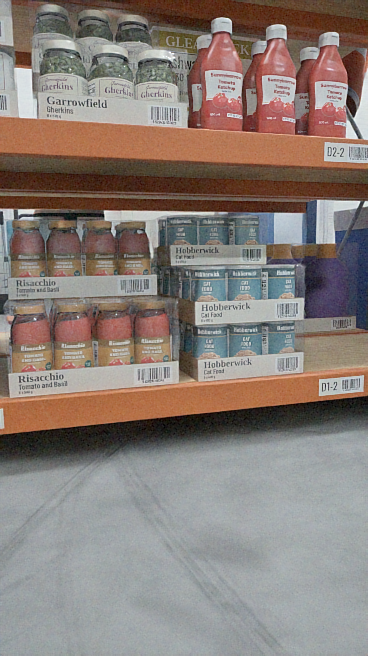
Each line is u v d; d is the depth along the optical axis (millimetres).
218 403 1017
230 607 566
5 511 791
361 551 670
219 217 1171
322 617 548
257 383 1037
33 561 658
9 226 2919
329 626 535
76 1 1269
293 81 999
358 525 735
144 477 908
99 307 974
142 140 907
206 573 628
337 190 1525
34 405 912
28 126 850
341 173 1353
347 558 655
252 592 591
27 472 936
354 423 1187
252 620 545
